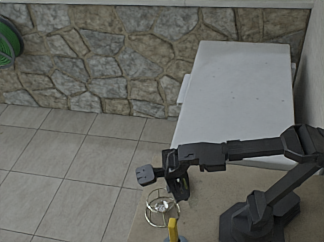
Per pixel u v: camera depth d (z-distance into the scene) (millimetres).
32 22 2446
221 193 1212
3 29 2397
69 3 2238
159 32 2264
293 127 828
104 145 2678
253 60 1860
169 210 1182
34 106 3078
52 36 2480
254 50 1929
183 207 1185
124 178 2428
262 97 1636
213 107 1616
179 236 1106
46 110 3052
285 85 1685
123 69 2548
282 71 1767
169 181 908
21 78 2886
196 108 1622
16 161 2640
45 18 2393
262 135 1461
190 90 1723
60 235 2151
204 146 822
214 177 1265
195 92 1708
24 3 2350
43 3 2317
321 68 1546
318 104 1533
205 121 1553
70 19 2357
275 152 798
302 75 2029
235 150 807
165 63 2425
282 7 1937
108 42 2400
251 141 822
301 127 825
